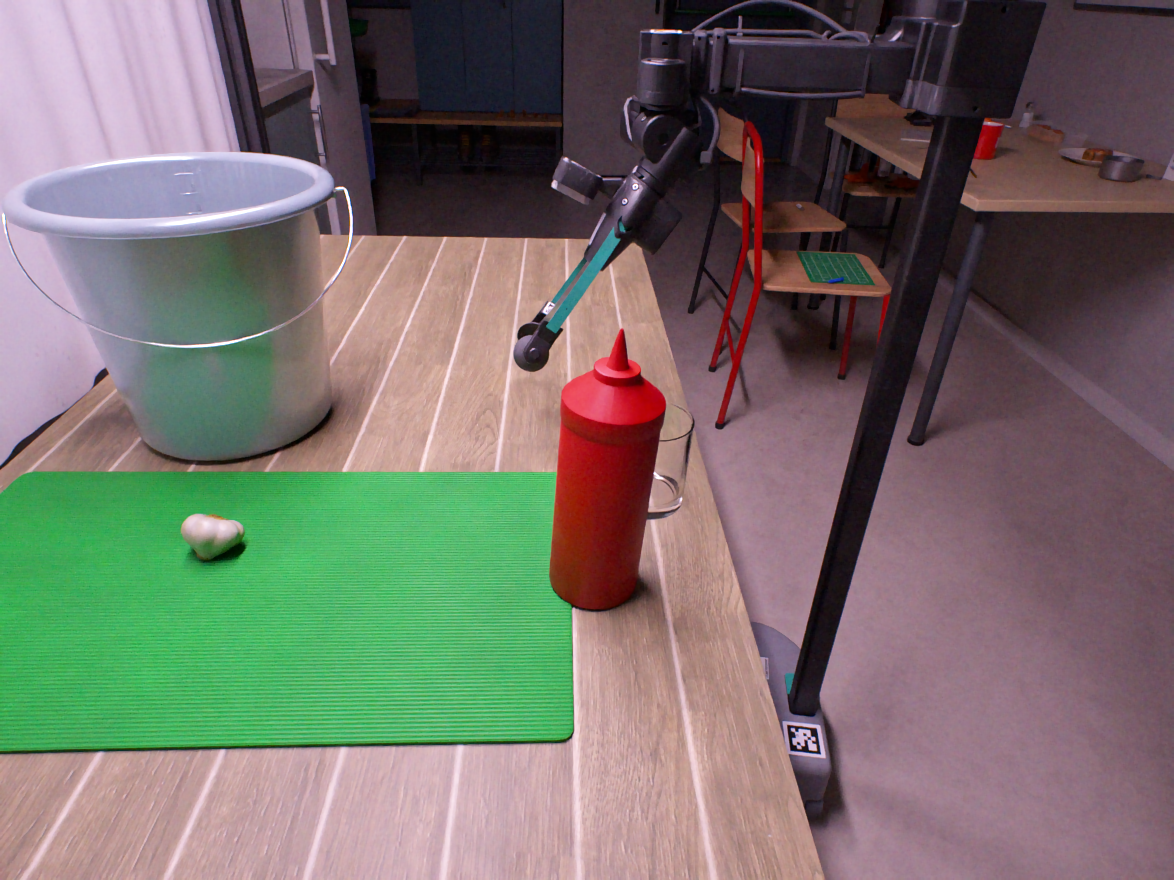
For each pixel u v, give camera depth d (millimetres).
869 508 997
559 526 602
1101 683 1501
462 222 4088
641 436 539
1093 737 1394
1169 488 2089
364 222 2973
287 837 460
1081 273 2551
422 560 671
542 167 5271
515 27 4529
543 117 4674
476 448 836
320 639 590
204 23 1256
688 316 3049
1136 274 2314
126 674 557
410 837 462
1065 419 2403
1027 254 2839
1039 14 673
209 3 1229
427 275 1299
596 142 4803
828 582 1072
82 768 496
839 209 4512
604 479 554
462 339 1080
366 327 1106
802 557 1799
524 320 1144
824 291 2076
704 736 528
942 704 1446
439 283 1268
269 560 666
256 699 541
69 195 759
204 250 663
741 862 454
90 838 458
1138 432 2289
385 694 547
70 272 678
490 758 509
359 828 466
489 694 549
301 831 463
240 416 767
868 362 2724
